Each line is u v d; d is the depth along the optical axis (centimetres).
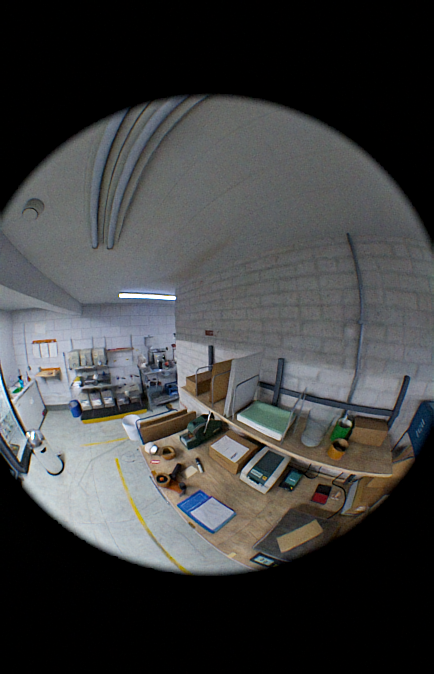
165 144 9.2
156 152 11.3
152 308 306.1
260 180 22.3
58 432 100.8
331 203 20.3
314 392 54.8
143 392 291.6
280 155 10.6
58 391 161.5
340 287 43.0
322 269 48.3
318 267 49.8
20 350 95.0
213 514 28.4
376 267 25.0
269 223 44.6
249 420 56.4
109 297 186.1
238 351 95.3
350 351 41.1
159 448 79.4
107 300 208.0
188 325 145.1
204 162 17.2
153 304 306.8
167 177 21.7
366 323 32.8
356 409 32.9
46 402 133.4
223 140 9.1
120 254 66.7
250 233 55.0
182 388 98.6
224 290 102.3
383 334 27.0
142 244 61.2
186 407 165.4
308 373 58.4
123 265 83.7
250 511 28.1
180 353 164.8
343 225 27.6
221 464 66.9
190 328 143.2
